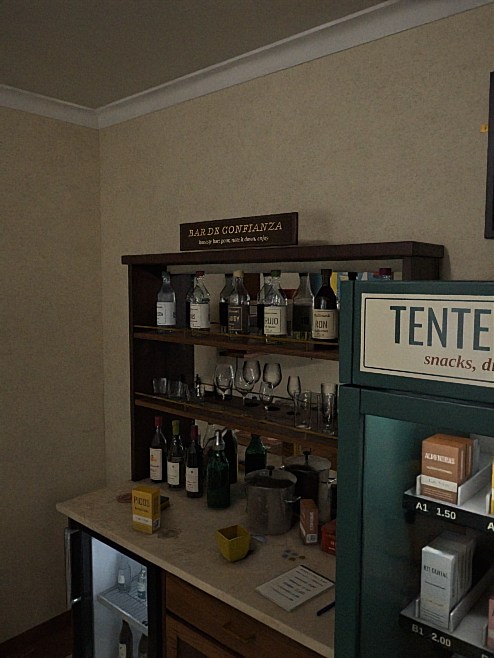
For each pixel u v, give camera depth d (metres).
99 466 2.957
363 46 1.807
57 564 2.796
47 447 2.719
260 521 1.929
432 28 1.650
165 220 2.528
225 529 1.793
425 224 1.703
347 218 1.887
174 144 2.455
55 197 2.676
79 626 2.222
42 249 2.640
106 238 2.850
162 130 2.504
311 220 1.987
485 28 1.549
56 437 2.753
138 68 2.210
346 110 1.864
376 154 1.800
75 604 2.232
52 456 2.742
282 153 2.056
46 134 2.622
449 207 1.650
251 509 1.951
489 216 1.554
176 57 2.101
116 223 2.784
